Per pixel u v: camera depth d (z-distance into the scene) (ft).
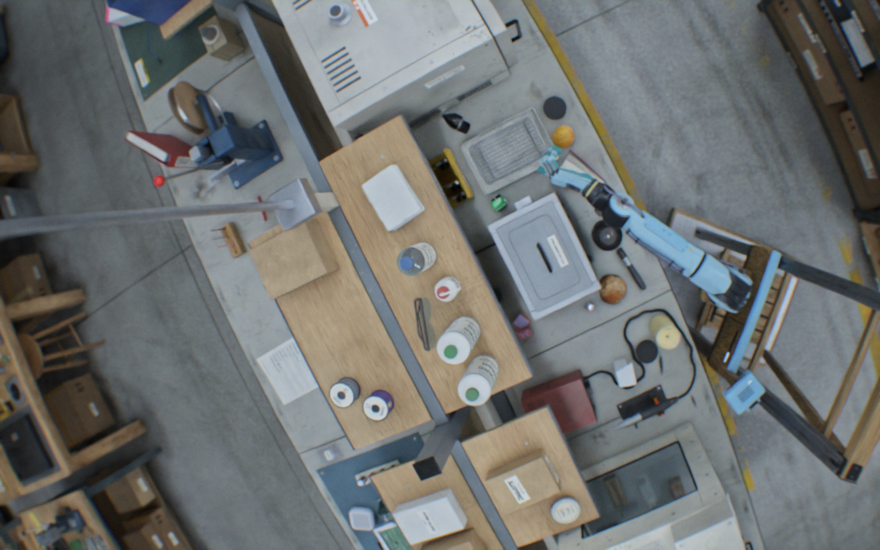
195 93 6.774
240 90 7.465
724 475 6.624
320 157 5.982
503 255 6.198
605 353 6.822
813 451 4.291
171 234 11.272
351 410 5.931
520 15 6.624
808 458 9.044
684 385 6.648
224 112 7.282
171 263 11.339
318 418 7.695
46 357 10.310
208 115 6.526
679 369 6.645
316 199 5.010
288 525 11.425
